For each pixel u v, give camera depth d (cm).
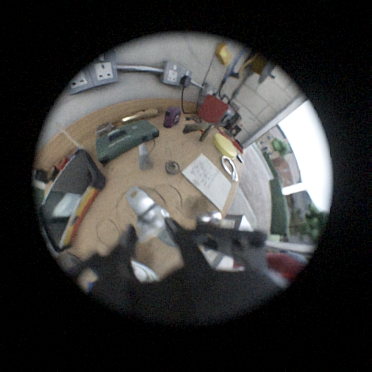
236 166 26.4
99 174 7.8
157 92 16.2
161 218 6.5
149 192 12.5
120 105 11.3
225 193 17.7
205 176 17.2
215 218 11.6
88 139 9.7
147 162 11.7
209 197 15.5
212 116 28.2
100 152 8.2
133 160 13.4
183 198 14.2
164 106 23.3
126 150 12.9
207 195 15.5
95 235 5.6
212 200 15.5
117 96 8.7
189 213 13.5
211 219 11.3
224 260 20.0
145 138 14.8
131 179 12.1
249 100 30.3
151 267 7.1
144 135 13.5
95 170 7.2
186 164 17.4
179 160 17.1
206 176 17.3
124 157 12.9
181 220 12.5
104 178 9.0
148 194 12.3
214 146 25.3
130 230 5.1
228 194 18.8
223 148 23.0
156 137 17.0
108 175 10.5
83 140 8.8
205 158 19.6
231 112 25.2
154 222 5.7
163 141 17.8
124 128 11.7
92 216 6.6
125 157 13.0
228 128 49.6
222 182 18.6
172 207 12.9
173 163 15.4
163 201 12.8
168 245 9.8
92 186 6.2
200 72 11.6
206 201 15.6
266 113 26.5
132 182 12.0
